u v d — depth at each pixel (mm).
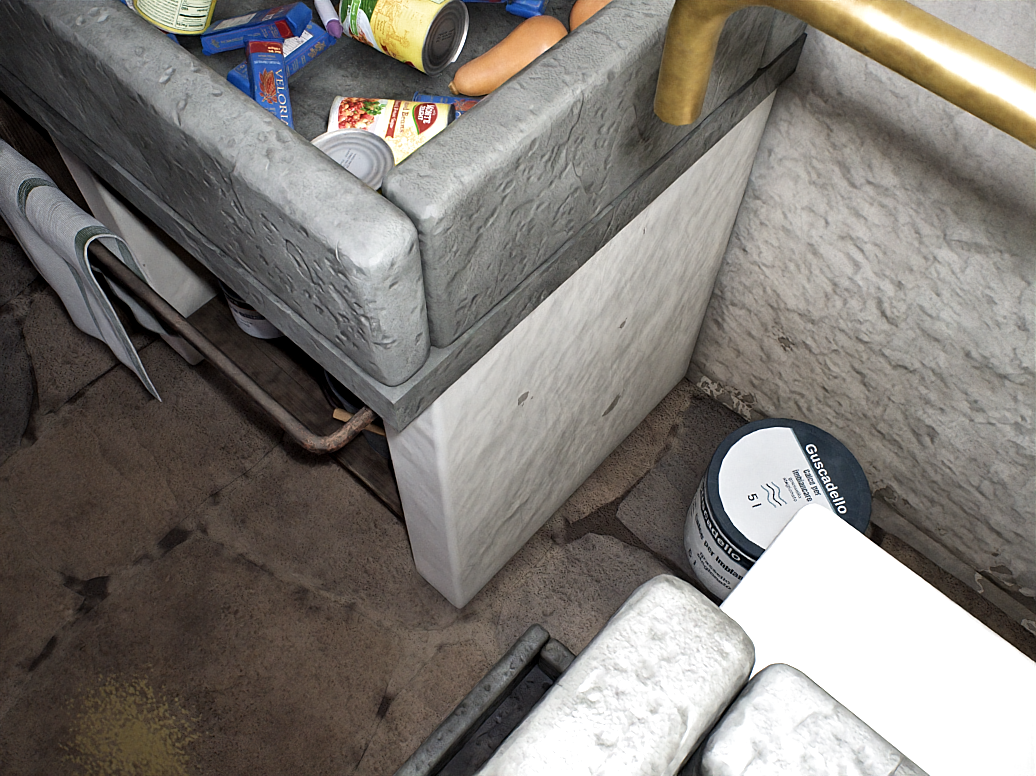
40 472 1502
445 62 958
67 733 1305
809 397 1423
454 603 1379
